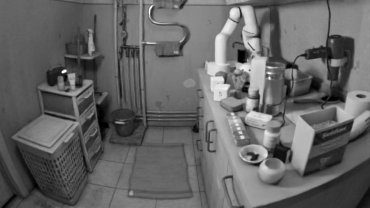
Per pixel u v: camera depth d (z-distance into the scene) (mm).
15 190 451
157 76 1902
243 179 319
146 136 1619
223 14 2006
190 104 1902
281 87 618
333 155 288
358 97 482
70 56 1445
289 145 425
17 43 891
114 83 1857
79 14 1812
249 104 665
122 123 1477
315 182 254
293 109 638
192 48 1954
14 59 844
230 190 414
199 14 1987
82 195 713
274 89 616
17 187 464
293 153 349
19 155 633
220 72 1045
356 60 596
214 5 2007
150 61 1910
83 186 781
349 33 656
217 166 620
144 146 1436
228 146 466
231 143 479
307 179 272
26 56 966
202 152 1086
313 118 374
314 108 610
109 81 1854
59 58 1383
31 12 1056
